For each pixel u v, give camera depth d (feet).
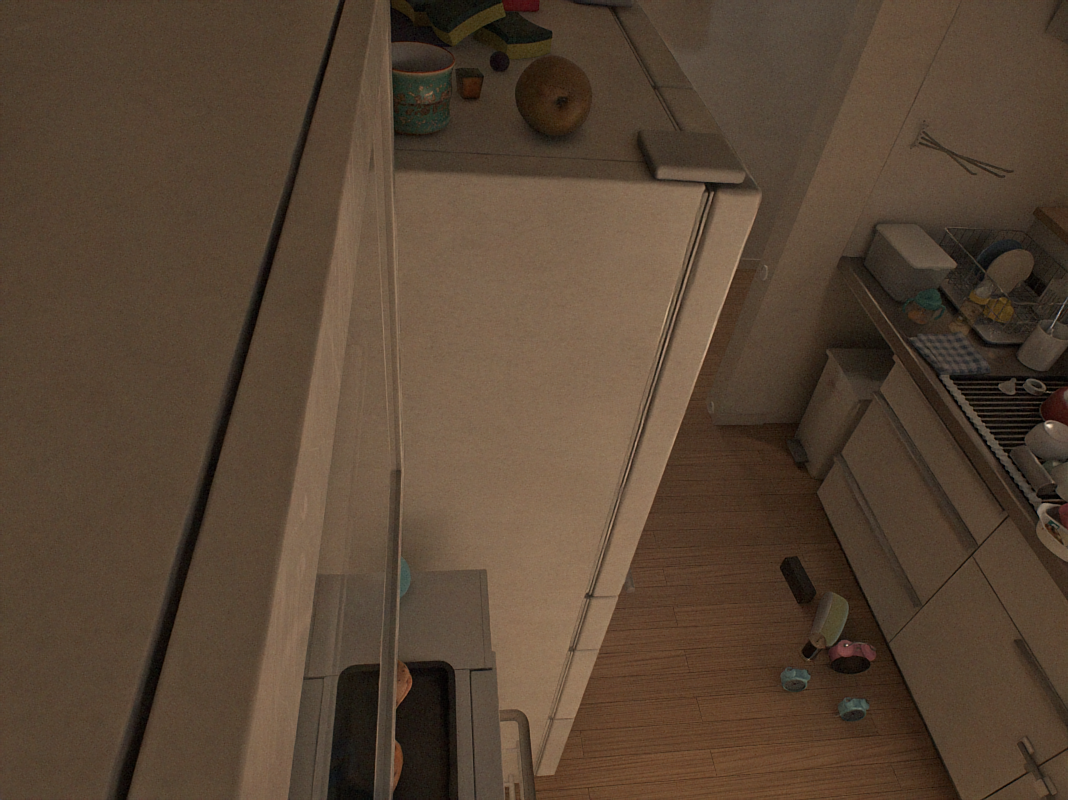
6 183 0.755
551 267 2.508
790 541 8.675
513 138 2.441
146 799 0.371
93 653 0.415
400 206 2.283
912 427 7.082
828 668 7.534
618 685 7.165
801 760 6.823
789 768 6.758
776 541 8.653
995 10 6.411
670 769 6.641
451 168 2.242
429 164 2.246
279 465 0.535
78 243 0.694
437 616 3.165
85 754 0.377
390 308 2.208
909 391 7.128
